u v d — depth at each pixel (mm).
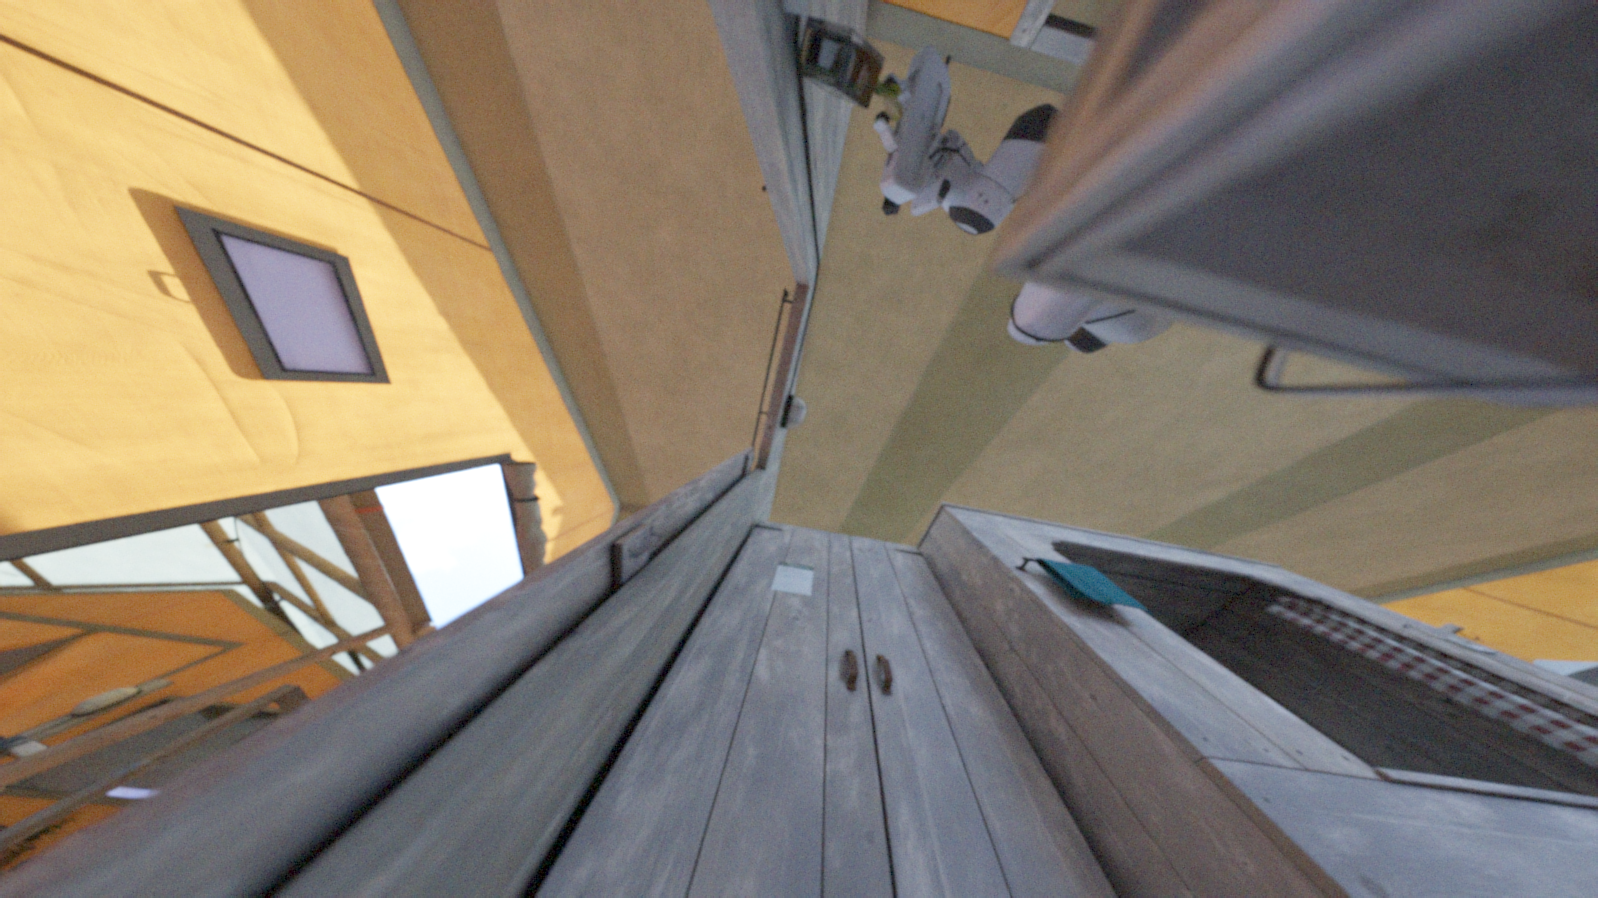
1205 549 2404
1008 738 753
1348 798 484
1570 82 150
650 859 459
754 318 1396
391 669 265
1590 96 152
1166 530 2274
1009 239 179
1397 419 1487
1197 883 476
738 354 1529
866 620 1066
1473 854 439
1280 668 1718
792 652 873
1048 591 960
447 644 297
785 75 444
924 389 1600
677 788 542
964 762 680
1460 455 1596
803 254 895
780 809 542
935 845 537
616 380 1736
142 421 709
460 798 268
